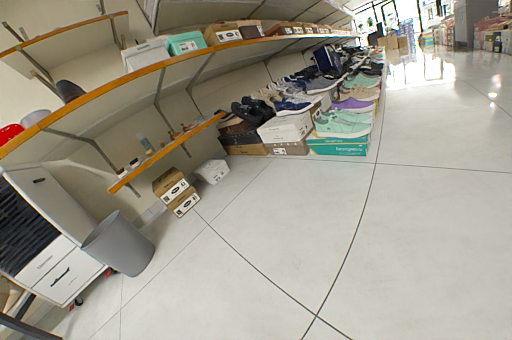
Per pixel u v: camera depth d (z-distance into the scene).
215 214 0.765
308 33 1.310
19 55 0.349
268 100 1.059
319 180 0.622
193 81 1.059
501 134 0.260
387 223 0.336
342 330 0.208
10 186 0.418
